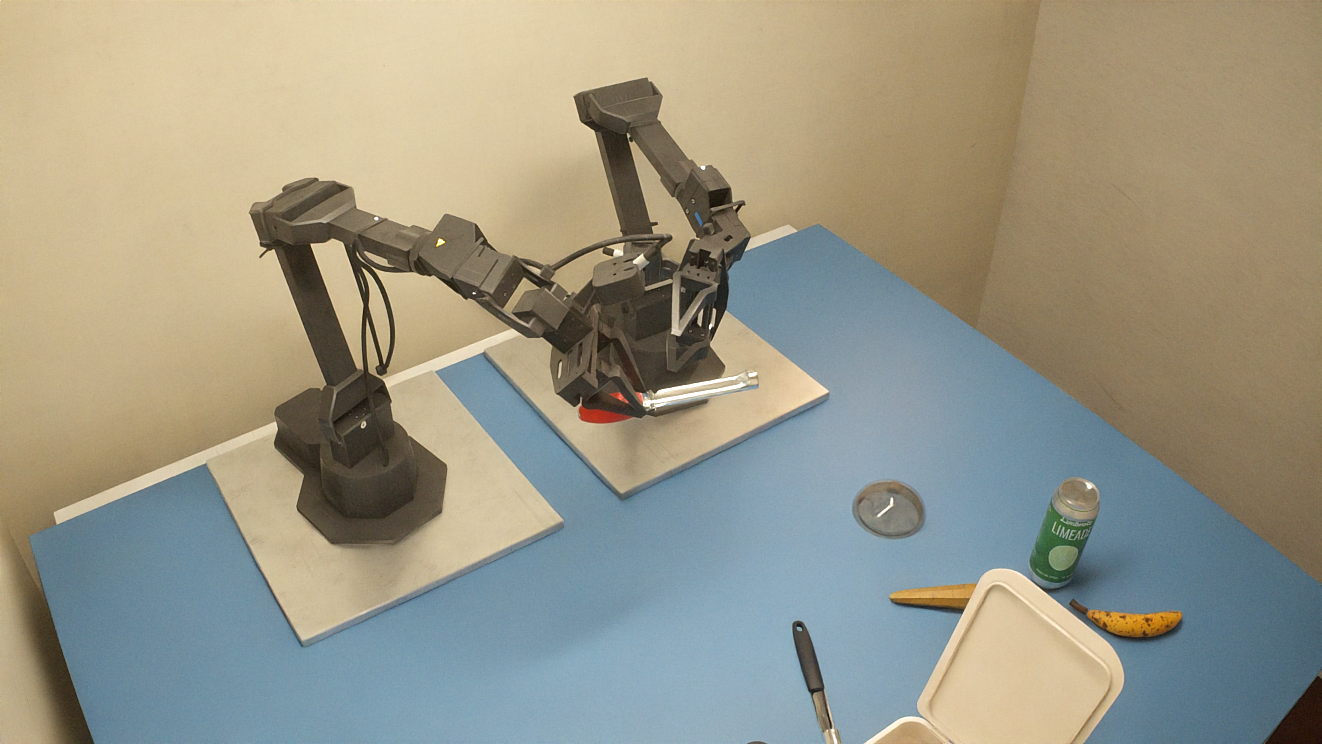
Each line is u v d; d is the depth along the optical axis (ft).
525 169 5.753
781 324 6.068
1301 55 5.772
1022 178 8.254
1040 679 3.171
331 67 4.800
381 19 4.814
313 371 5.642
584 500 4.976
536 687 4.157
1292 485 6.825
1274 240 6.422
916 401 5.573
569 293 6.401
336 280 5.436
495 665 4.233
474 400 5.503
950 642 3.419
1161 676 4.161
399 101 5.106
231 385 5.380
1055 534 4.372
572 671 4.225
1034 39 7.652
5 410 4.642
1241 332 6.889
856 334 6.013
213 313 5.105
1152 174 7.154
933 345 5.952
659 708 4.095
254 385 5.465
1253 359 6.860
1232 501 7.357
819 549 4.765
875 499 5.013
